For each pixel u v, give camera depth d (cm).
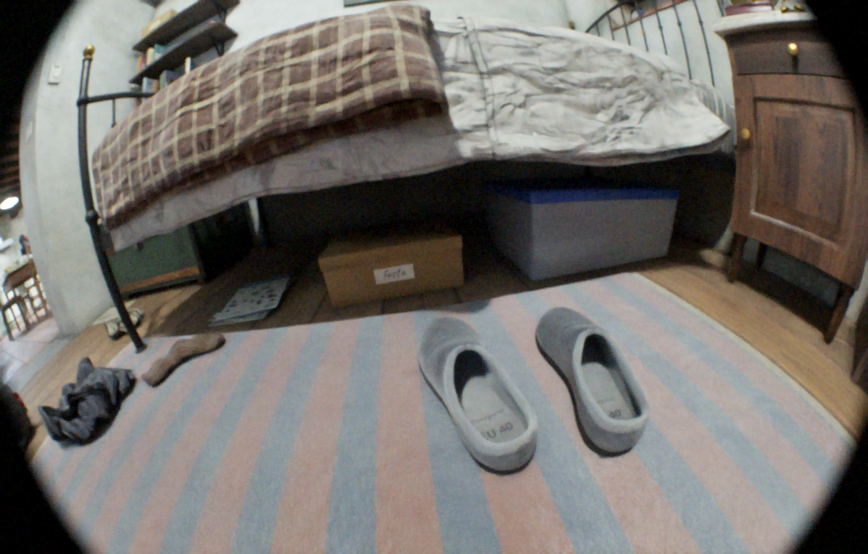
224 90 26.0
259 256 119.4
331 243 68.0
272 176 35.6
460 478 22.0
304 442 26.4
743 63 21.2
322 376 38.2
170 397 29.7
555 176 151.3
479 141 38.1
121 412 22.3
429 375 32.7
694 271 55.1
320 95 29.6
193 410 28.3
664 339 34.7
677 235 85.3
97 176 23.8
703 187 70.1
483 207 153.5
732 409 18.0
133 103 74.8
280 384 36.2
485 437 25.3
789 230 23.3
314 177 36.9
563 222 74.9
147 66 63.6
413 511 18.8
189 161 28.1
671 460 16.9
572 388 29.0
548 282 61.7
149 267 79.3
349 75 28.2
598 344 35.7
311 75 28.3
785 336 22.3
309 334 49.8
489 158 38.9
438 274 63.0
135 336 40.5
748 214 34.9
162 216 33.1
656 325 38.6
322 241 128.4
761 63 16.2
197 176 31.0
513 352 39.9
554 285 59.9
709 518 8.8
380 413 31.2
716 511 8.9
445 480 22.0
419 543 15.6
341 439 27.2
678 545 8.4
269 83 27.3
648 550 9.6
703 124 34.3
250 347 45.8
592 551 11.8
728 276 45.9
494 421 27.2
